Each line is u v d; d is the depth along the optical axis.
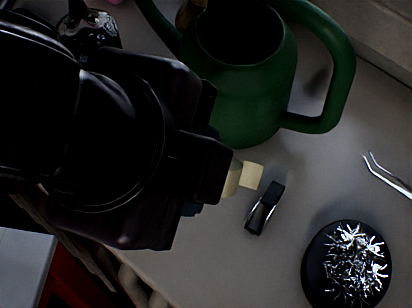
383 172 0.588
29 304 0.498
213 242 0.551
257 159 0.594
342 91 0.466
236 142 0.582
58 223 0.257
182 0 0.699
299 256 0.544
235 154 0.597
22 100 0.161
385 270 0.513
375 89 0.637
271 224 0.560
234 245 0.549
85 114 0.198
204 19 0.559
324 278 0.509
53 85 0.169
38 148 0.168
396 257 0.544
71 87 0.179
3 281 0.508
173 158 0.236
